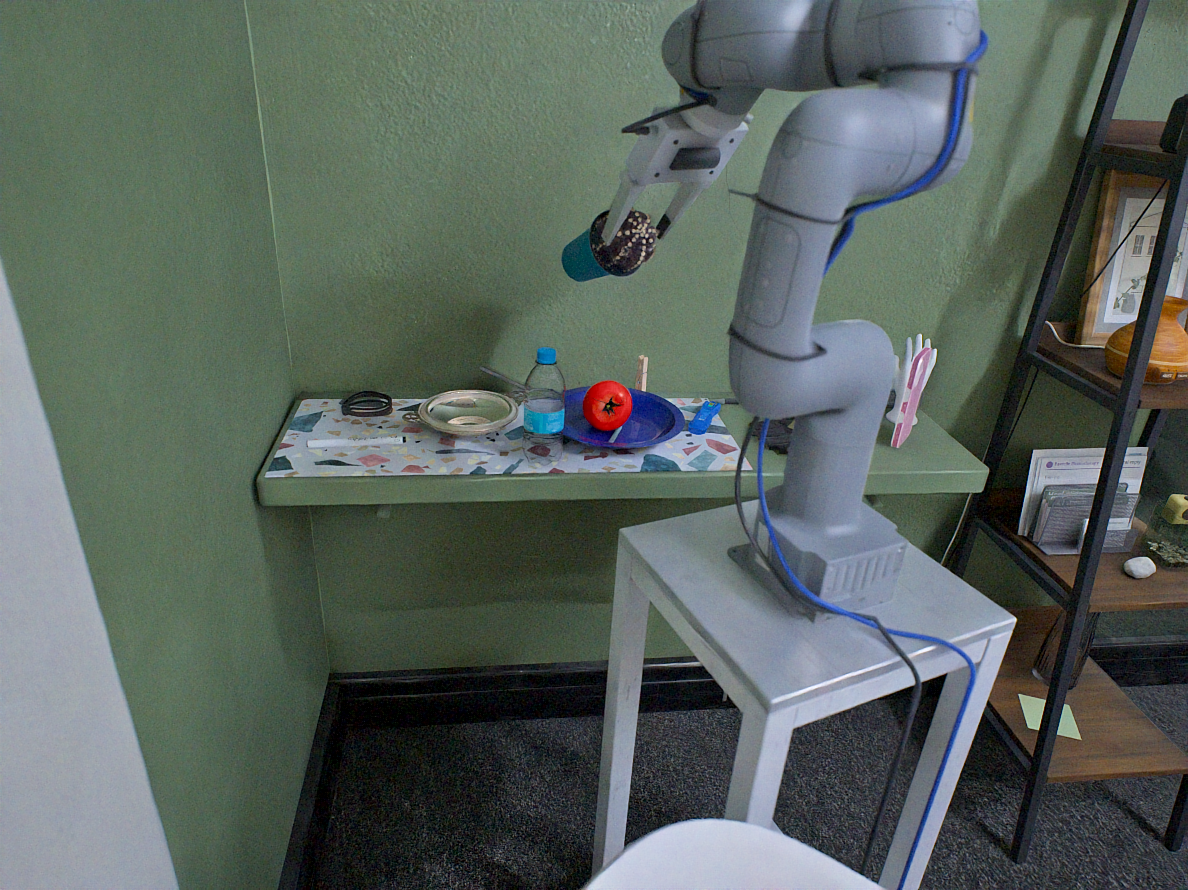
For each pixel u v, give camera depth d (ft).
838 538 2.587
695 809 4.906
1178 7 3.959
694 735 5.437
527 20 3.627
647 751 5.291
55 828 1.887
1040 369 4.433
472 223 4.003
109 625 2.162
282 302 4.056
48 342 1.873
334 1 3.501
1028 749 4.670
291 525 4.199
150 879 2.414
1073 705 5.016
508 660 5.320
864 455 2.508
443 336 4.250
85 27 2.067
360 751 5.170
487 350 4.316
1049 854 4.758
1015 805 5.061
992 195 4.277
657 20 3.693
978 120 4.086
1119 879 4.637
